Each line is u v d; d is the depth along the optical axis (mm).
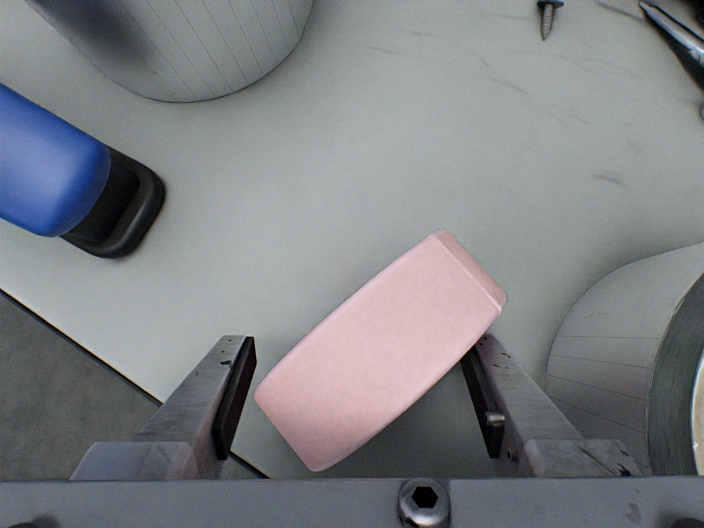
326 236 169
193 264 169
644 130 170
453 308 100
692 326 99
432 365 94
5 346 929
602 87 174
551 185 168
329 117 176
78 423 899
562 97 174
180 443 78
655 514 54
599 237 165
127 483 58
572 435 85
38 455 892
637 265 145
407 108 176
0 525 53
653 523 53
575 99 173
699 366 97
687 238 163
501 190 169
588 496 57
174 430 86
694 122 170
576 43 177
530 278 163
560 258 164
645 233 164
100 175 140
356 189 171
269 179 173
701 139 169
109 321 167
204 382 100
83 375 913
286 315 165
